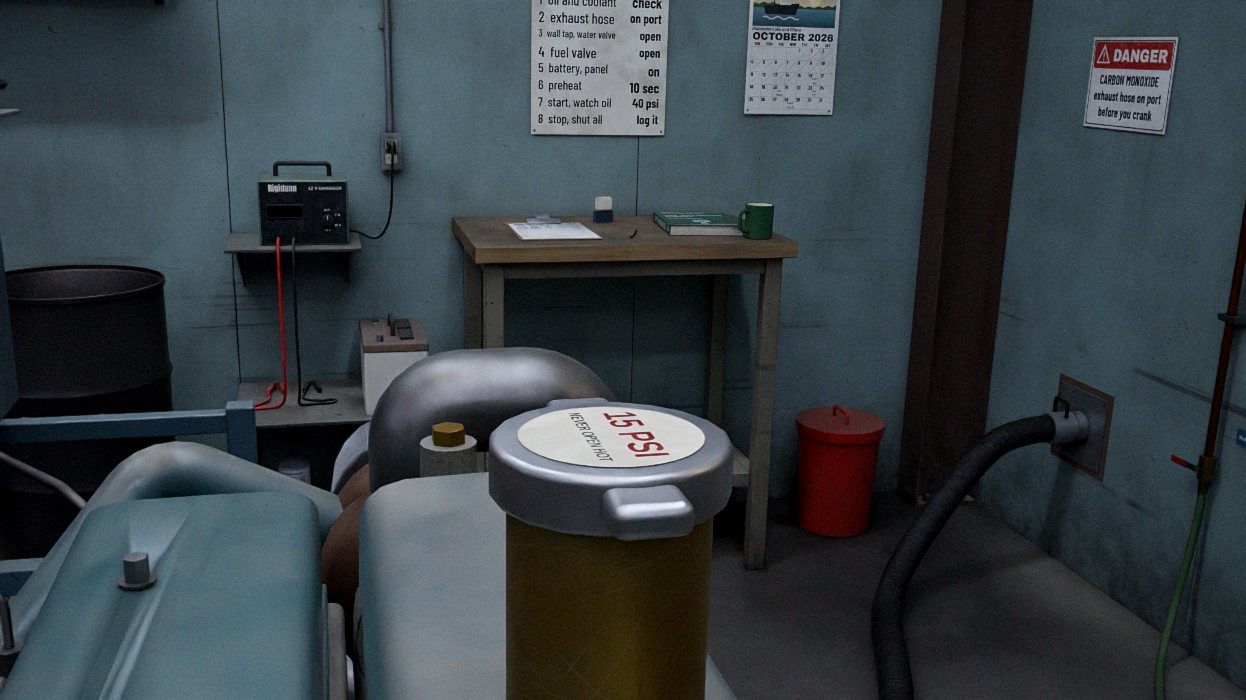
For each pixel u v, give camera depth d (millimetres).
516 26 3446
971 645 3103
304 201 3186
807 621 3209
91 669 609
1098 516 3439
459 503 470
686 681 274
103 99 3224
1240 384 2882
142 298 2942
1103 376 3391
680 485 252
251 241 3258
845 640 3111
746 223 3273
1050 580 3503
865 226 3892
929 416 4023
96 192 3281
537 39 3464
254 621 664
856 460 3690
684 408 3900
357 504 942
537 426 280
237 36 3266
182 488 965
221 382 3502
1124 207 3274
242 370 3508
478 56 3442
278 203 3170
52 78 3179
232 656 626
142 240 3343
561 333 3726
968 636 3150
